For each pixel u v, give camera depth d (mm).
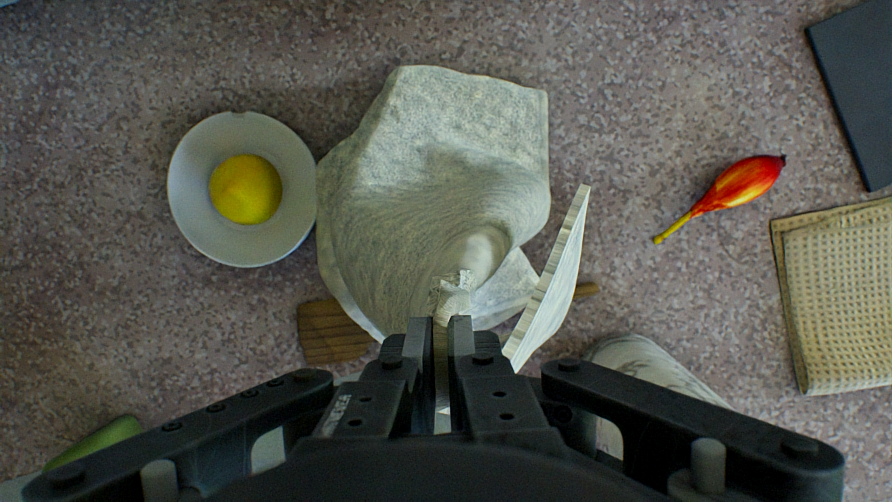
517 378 119
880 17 498
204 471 112
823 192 519
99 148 530
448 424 544
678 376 411
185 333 543
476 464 50
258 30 518
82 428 553
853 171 516
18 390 551
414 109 485
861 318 522
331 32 516
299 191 520
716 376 535
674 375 412
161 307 541
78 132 529
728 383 535
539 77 516
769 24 507
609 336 528
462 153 467
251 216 505
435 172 458
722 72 512
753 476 99
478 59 515
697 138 517
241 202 493
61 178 533
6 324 546
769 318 529
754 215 522
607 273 529
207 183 525
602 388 125
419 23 514
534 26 512
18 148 532
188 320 542
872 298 520
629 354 469
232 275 537
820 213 517
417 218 330
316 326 534
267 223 527
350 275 378
